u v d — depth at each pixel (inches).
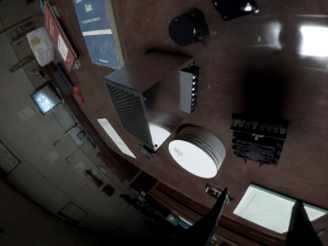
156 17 6.86
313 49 3.09
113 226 156.95
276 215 10.29
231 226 44.74
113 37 9.57
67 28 14.37
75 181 115.63
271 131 6.27
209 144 9.66
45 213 88.20
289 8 2.86
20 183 77.08
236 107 7.48
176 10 5.90
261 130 6.65
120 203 160.84
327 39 2.45
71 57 16.87
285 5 2.89
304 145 5.43
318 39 2.73
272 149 6.31
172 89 6.78
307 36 3.00
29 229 55.10
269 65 4.85
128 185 166.29
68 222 109.67
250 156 7.78
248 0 2.97
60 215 103.83
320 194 5.63
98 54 12.51
